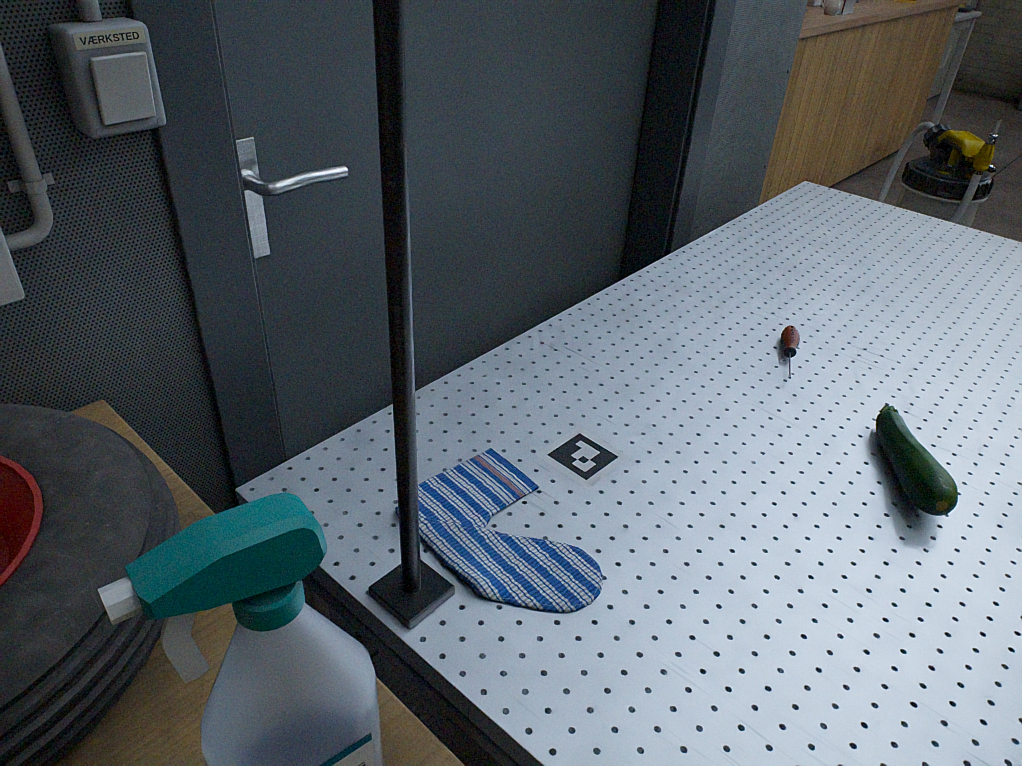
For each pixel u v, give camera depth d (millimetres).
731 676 659
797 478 885
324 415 1229
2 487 566
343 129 1020
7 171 657
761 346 1134
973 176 2334
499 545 770
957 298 1302
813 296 1281
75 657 454
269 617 338
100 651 467
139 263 782
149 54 662
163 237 790
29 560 493
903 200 2544
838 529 817
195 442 933
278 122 944
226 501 1012
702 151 1545
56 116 667
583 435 934
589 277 1653
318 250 1077
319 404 1209
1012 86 6165
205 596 311
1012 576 770
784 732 617
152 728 499
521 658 675
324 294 1120
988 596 747
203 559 304
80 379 788
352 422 1286
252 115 915
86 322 767
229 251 840
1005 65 6142
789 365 1066
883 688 663
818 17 3248
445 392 997
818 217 1591
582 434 936
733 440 940
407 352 551
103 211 733
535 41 1218
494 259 1381
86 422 620
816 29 3058
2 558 548
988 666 678
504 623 696
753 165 1786
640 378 1046
